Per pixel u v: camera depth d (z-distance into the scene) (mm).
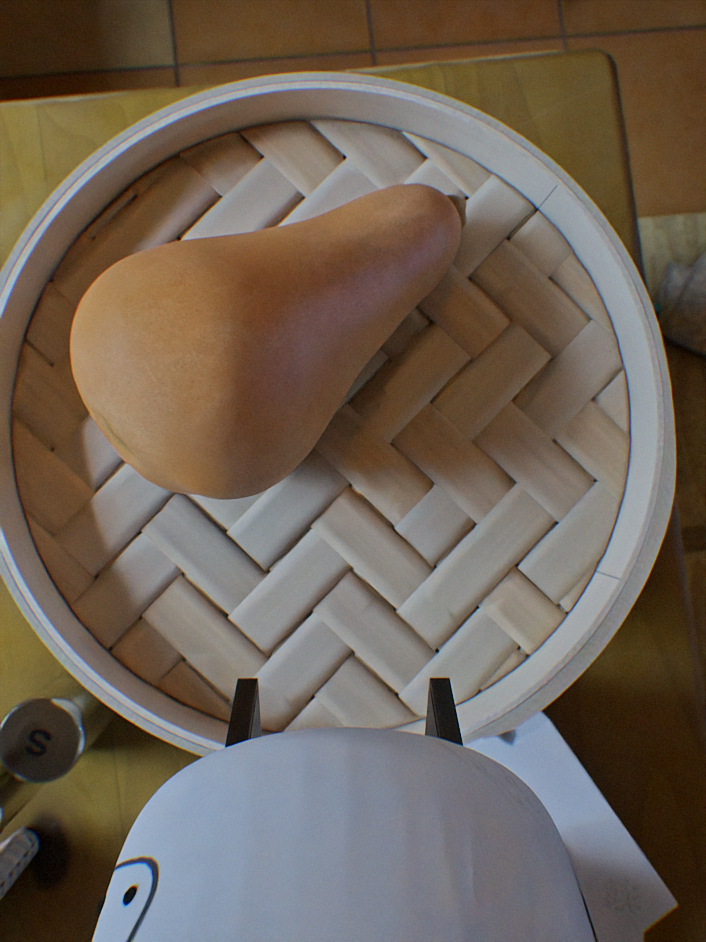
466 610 217
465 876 91
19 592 194
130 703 194
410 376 219
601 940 312
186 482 164
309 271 167
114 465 213
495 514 219
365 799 98
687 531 1050
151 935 87
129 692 198
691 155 1198
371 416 218
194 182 217
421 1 1180
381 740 110
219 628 213
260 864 91
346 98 208
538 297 222
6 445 208
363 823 95
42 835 373
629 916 313
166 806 107
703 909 392
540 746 313
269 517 215
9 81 1137
